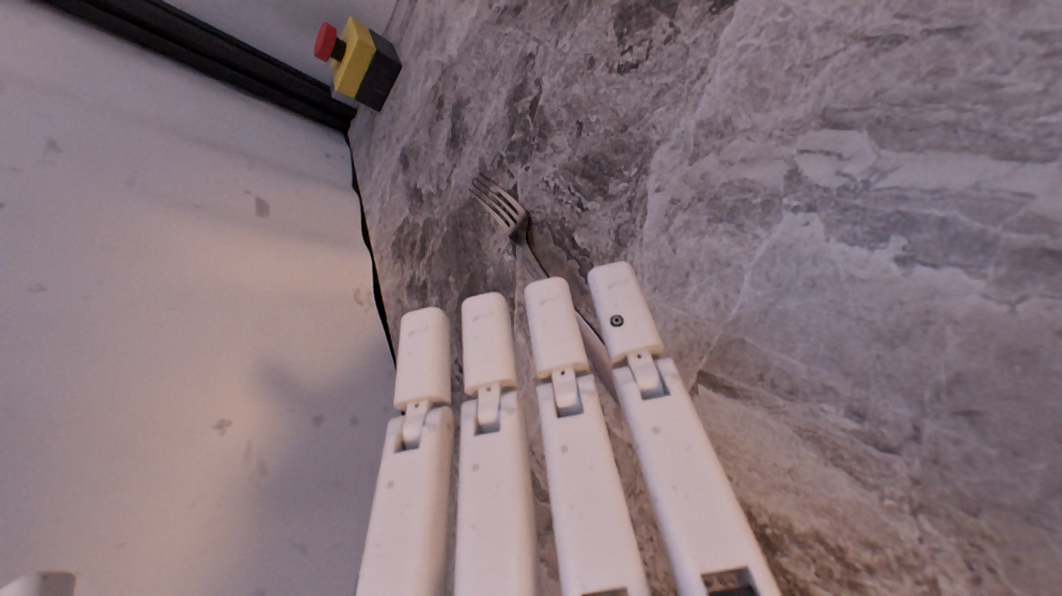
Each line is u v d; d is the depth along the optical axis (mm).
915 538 103
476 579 63
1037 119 99
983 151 105
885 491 108
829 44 135
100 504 177
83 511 172
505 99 273
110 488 182
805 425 123
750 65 154
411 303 325
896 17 123
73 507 171
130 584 170
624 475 164
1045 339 93
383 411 298
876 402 112
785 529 123
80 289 227
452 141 319
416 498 74
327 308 335
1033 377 94
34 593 79
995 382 98
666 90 180
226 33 430
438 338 101
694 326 153
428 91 368
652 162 179
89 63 333
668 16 185
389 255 373
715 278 150
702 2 173
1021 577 90
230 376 240
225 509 205
